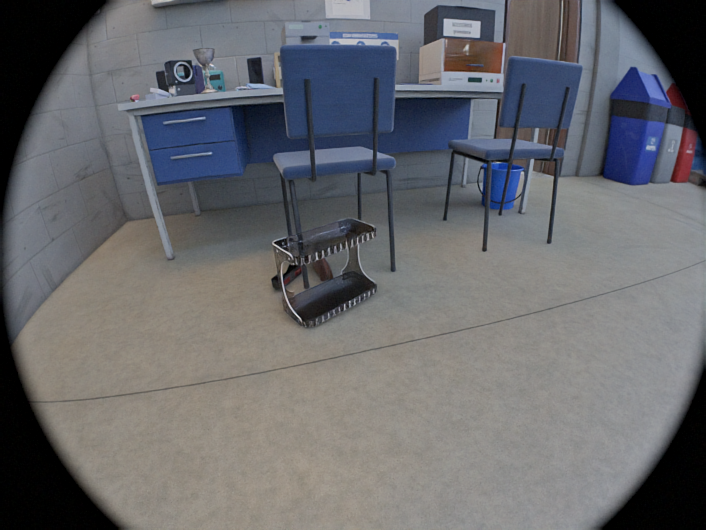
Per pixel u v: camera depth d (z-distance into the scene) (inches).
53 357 34.79
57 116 52.91
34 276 44.76
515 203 85.24
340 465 24.41
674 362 30.87
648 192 96.77
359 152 52.01
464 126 91.91
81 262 59.73
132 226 79.07
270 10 70.89
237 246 64.51
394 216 78.18
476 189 99.20
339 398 30.48
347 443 26.17
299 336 38.91
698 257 53.43
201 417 28.47
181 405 29.64
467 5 81.14
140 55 67.32
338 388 31.59
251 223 76.86
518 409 28.27
